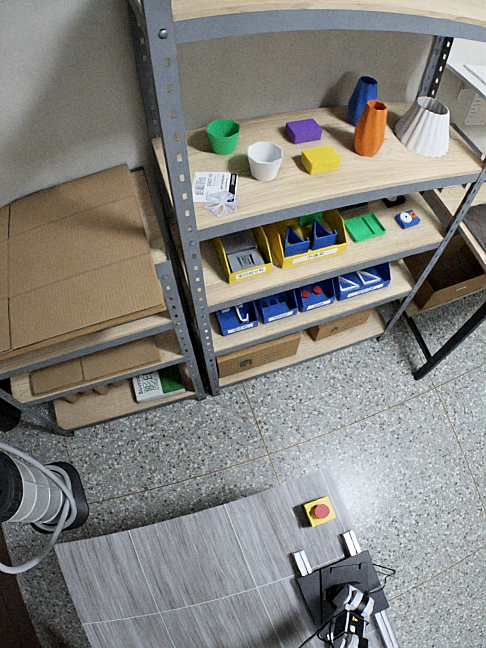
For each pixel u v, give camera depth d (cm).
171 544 99.6
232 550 99.1
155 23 44.3
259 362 182.2
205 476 175.0
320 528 101.6
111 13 66.5
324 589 89.4
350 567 92.1
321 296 156.6
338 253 124.4
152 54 48.7
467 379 194.2
